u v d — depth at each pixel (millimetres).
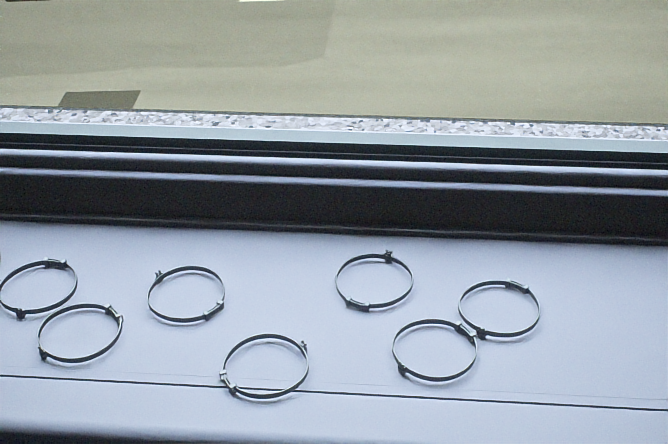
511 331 613
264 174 686
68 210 713
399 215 689
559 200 668
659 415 558
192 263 672
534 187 668
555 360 593
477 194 672
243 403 572
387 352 601
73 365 599
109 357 604
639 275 652
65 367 598
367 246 682
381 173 677
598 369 586
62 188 701
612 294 638
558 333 611
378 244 683
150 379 589
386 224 693
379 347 605
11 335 621
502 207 676
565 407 565
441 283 650
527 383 579
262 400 573
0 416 568
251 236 693
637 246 675
